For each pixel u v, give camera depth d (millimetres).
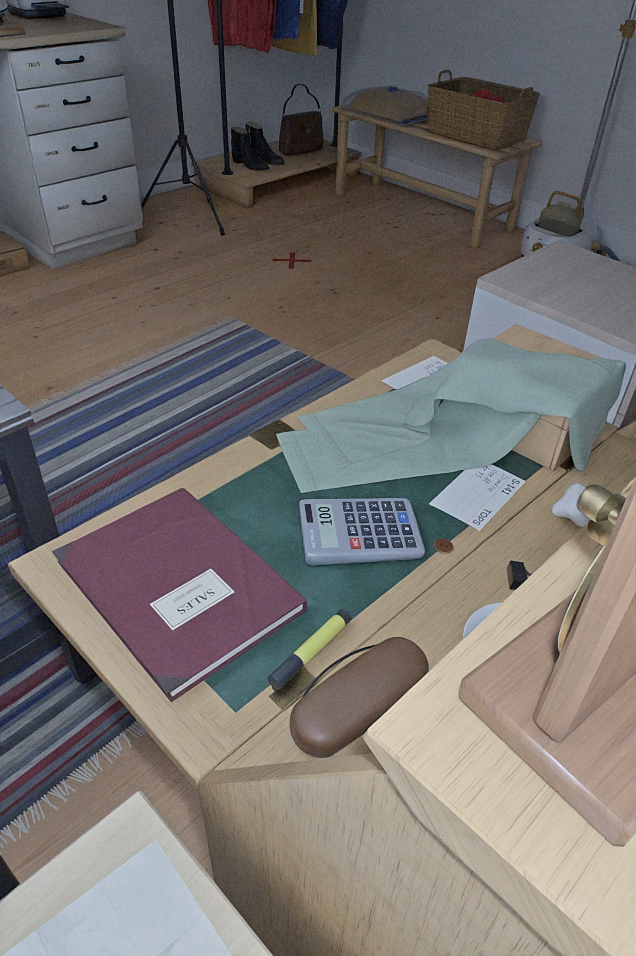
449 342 2734
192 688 709
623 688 324
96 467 2095
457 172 3803
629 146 3127
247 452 999
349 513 882
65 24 2747
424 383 1122
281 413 2334
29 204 2948
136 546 827
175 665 706
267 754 658
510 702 317
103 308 2848
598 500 262
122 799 1359
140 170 3728
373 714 660
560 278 1866
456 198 3566
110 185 3028
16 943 533
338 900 490
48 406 2321
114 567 802
